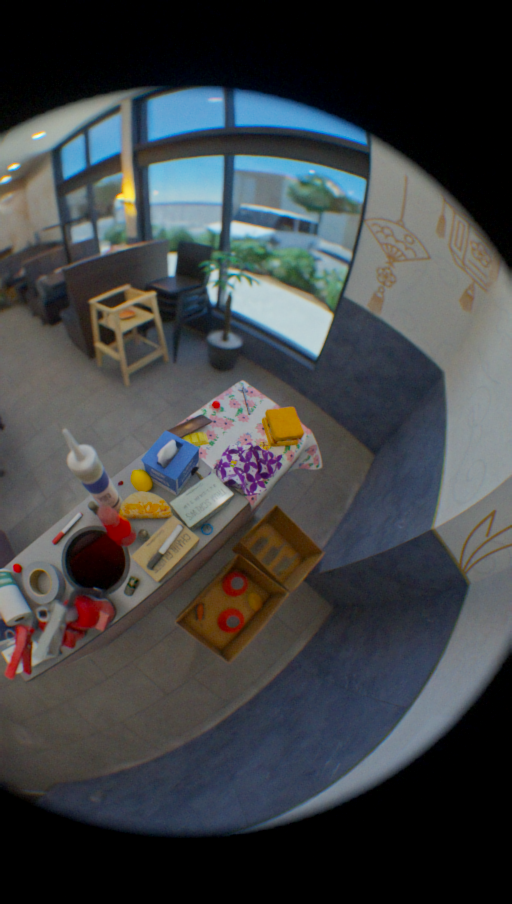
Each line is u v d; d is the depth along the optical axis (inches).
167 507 28.28
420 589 22.20
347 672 24.10
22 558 25.48
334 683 24.06
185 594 53.50
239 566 53.18
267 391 84.91
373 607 34.08
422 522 20.93
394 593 28.02
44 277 91.52
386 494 40.23
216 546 41.96
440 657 9.29
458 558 14.98
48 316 107.05
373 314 44.49
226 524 28.32
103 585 48.37
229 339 82.28
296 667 38.68
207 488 27.43
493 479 9.53
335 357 63.81
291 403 82.36
